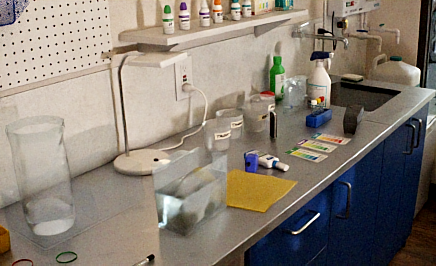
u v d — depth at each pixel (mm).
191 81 1776
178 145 1658
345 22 2550
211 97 1892
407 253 2498
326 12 2488
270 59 2164
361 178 1706
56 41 1302
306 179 1394
